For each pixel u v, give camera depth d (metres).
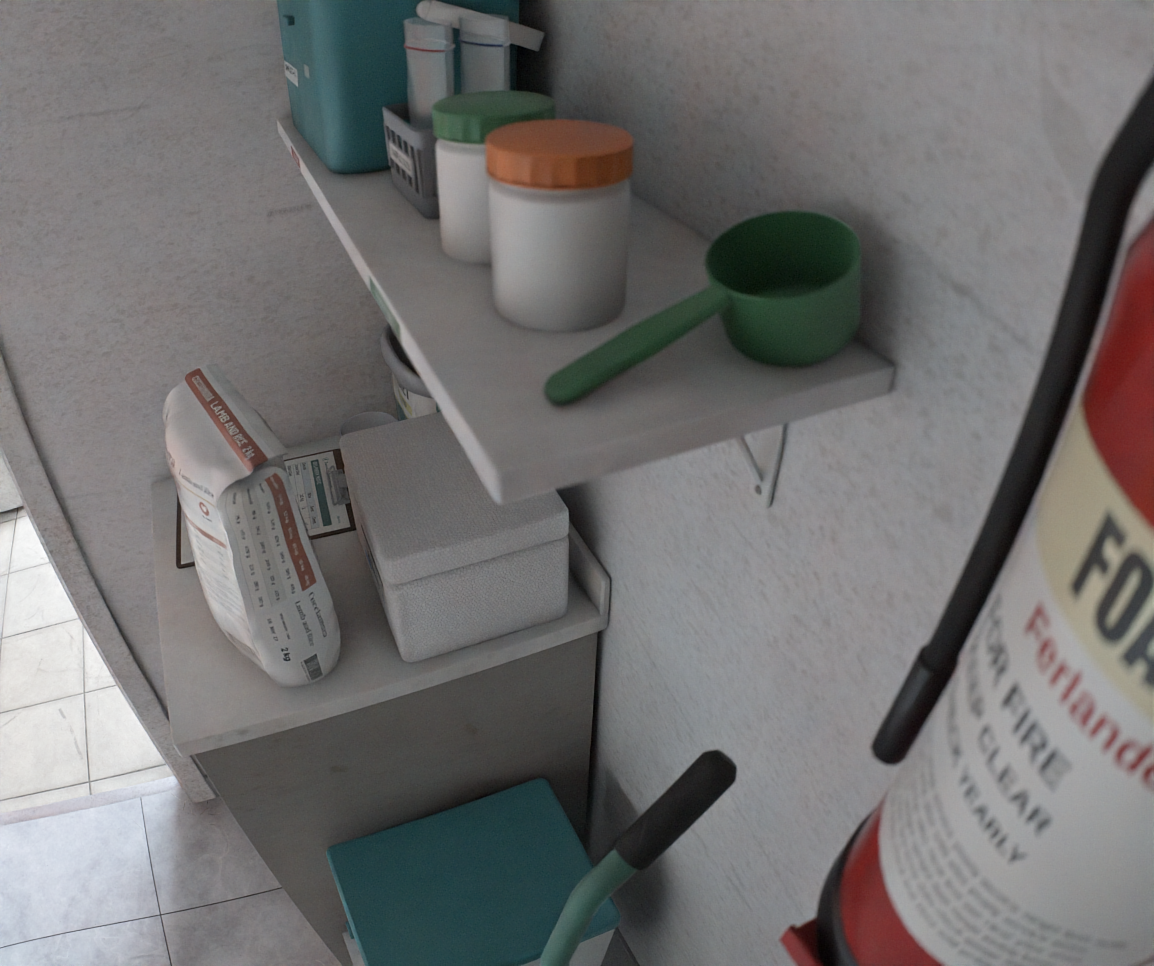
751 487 0.606
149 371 1.082
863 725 0.543
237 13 0.856
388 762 0.986
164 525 1.100
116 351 1.042
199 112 0.911
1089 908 0.180
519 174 0.406
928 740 0.264
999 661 0.212
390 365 1.092
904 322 0.421
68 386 1.033
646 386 0.412
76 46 0.782
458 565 0.850
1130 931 0.178
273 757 0.892
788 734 0.647
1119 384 0.158
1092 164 0.274
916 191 0.383
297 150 0.810
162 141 0.910
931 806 0.245
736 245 0.448
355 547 1.071
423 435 0.987
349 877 0.963
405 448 0.966
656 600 0.841
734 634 0.699
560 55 0.715
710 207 0.568
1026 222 0.321
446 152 0.498
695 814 0.539
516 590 0.908
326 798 0.981
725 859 0.829
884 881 0.275
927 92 0.351
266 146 0.979
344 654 0.922
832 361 0.435
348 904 0.929
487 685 0.974
